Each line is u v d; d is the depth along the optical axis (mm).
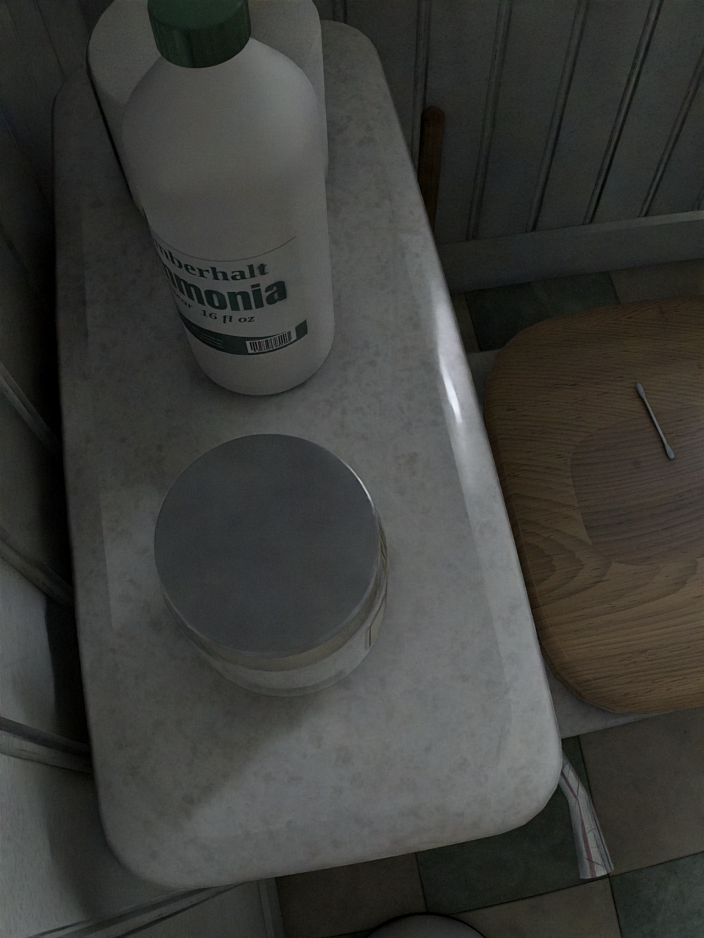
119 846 369
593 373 823
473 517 417
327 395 440
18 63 523
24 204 501
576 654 733
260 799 373
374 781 375
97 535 418
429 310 457
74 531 422
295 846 367
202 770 378
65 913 353
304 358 419
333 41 528
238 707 388
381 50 903
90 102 516
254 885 933
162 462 430
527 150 1093
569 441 799
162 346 453
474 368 883
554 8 879
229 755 380
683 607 742
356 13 850
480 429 437
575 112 1038
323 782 375
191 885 368
